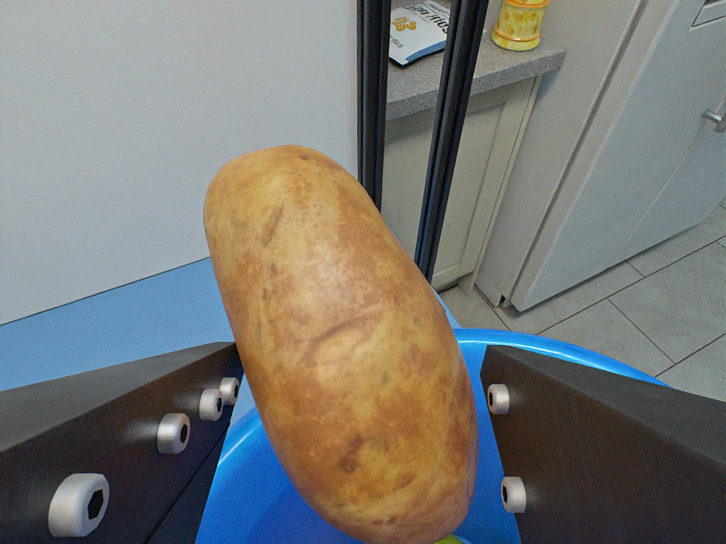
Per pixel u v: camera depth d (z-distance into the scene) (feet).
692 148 4.107
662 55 2.860
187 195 1.987
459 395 0.348
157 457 0.224
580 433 0.208
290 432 0.302
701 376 4.996
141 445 0.207
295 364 0.294
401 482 0.303
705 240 6.219
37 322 2.050
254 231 0.314
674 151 3.962
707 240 6.220
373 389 0.292
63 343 1.990
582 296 5.597
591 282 5.732
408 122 3.076
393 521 0.314
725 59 3.274
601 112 3.215
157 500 0.225
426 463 0.310
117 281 2.151
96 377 0.224
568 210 3.823
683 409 0.183
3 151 1.548
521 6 2.914
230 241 0.324
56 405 0.174
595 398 0.197
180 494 0.252
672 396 0.204
